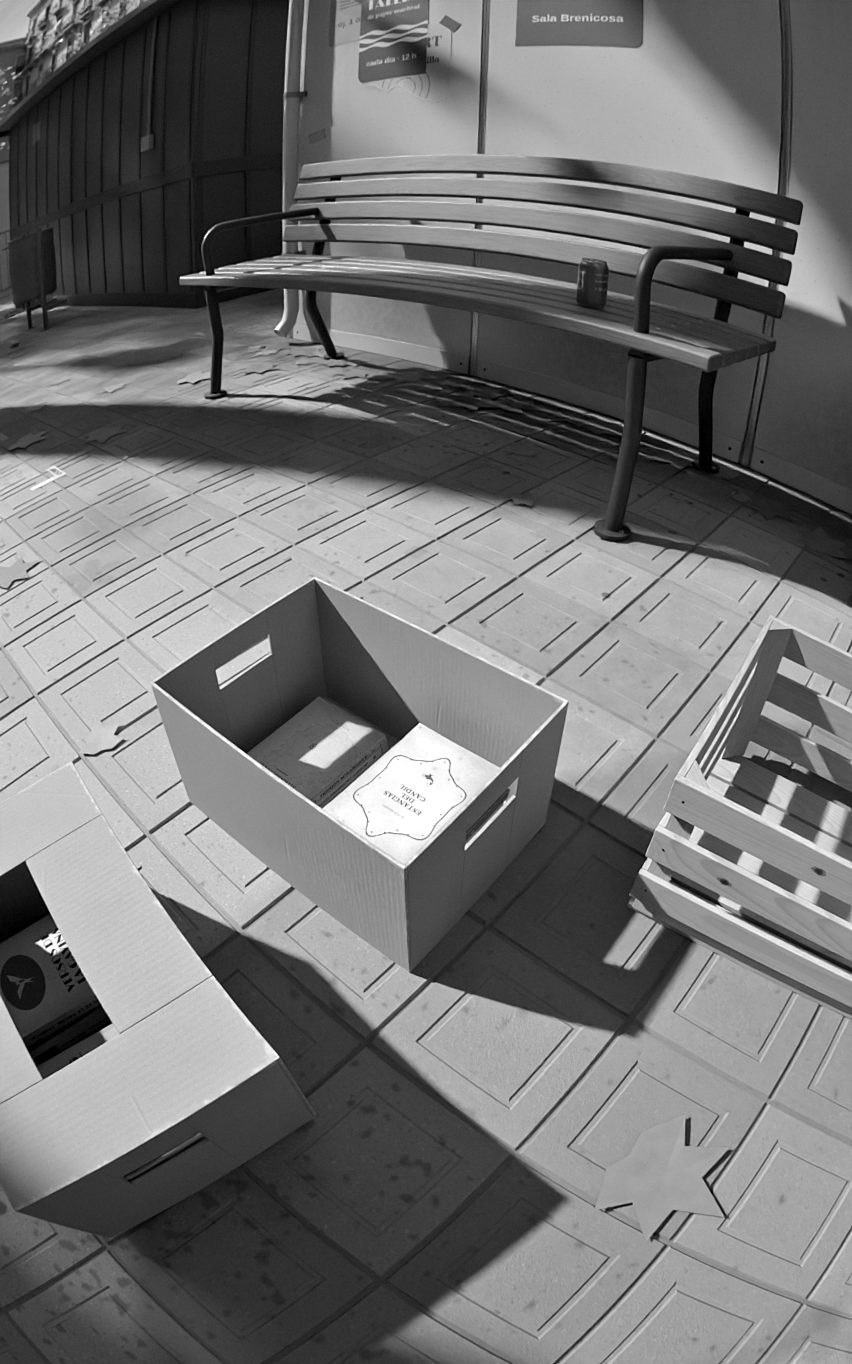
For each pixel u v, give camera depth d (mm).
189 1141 455
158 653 1138
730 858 849
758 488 1720
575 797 937
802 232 1300
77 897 547
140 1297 404
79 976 618
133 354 2795
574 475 1682
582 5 1147
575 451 1800
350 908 736
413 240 1829
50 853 579
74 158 3577
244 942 758
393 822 771
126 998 481
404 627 864
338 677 1016
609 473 1710
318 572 1324
